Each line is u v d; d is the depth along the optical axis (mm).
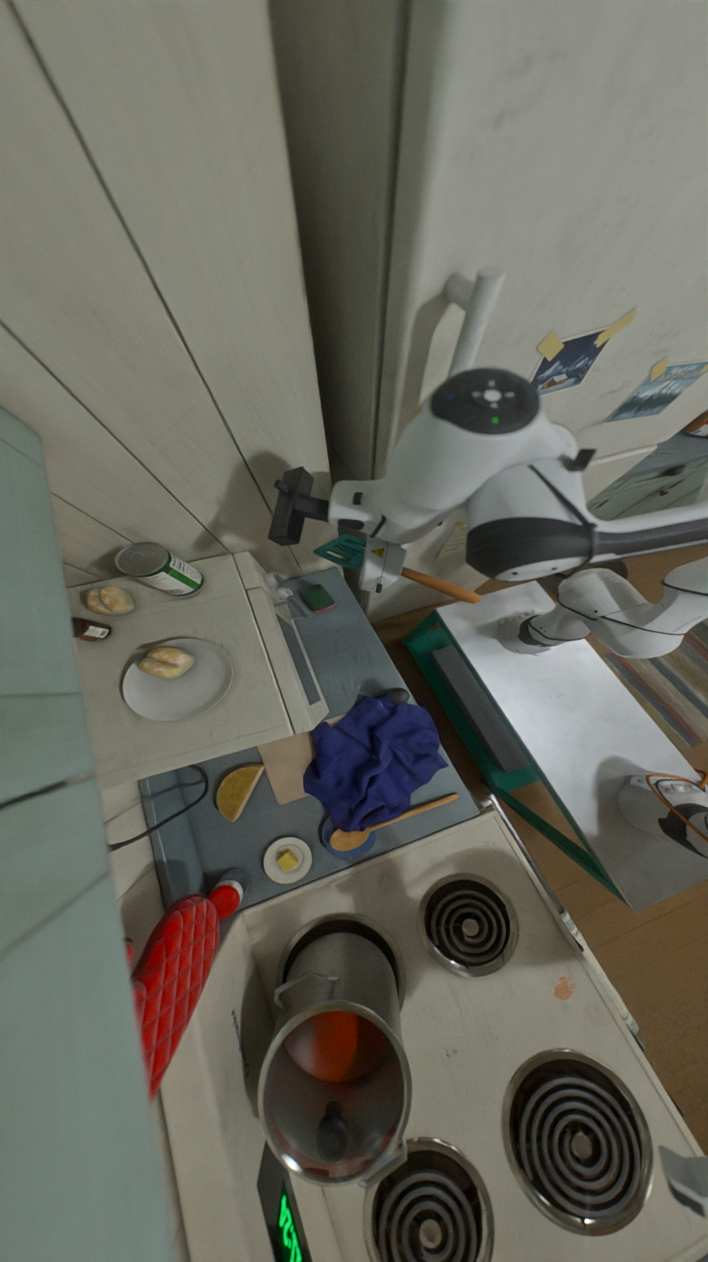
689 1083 1042
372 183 224
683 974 1150
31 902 124
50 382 256
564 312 298
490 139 181
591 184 214
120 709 428
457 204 203
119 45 142
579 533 208
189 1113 348
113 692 438
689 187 233
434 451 191
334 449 639
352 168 235
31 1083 102
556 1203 424
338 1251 404
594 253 256
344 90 209
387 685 702
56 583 219
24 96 147
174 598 499
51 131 157
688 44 170
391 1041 387
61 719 173
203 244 209
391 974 486
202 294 232
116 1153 112
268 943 527
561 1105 449
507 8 145
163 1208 117
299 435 384
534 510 215
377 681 706
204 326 251
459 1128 448
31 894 125
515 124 178
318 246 328
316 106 238
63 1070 110
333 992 419
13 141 156
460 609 905
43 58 140
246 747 410
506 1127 446
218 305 241
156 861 499
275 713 428
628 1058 476
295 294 249
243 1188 338
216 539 547
